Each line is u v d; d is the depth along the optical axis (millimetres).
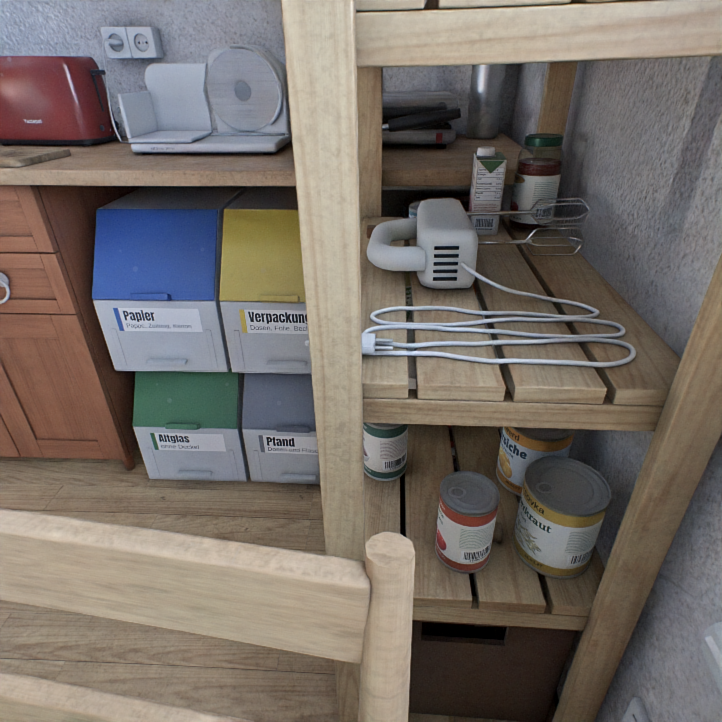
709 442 445
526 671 750
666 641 560
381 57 329
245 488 1442
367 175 921
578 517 585
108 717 344
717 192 486
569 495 612
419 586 635
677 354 544
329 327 411
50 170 988
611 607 573
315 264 384
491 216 832
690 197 529
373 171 916
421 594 626
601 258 747
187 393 1374
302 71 318
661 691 571
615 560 542
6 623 1114
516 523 674
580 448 813
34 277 1151
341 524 534
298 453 1392
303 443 1371
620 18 311
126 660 1037
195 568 270
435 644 732
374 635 264
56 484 1474
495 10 313
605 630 595
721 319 385
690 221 527
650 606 594
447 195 1438
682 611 531
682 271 539
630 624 586
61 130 1229
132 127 1111
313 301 400
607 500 605
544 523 610
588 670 640
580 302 606
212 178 972
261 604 276
